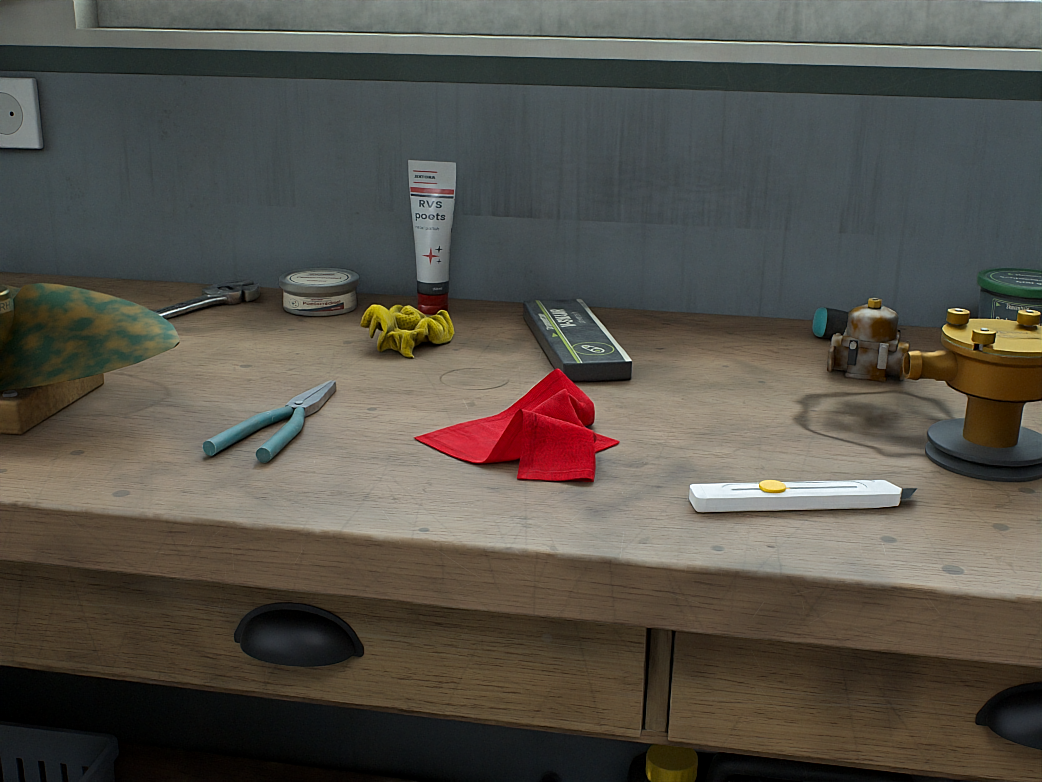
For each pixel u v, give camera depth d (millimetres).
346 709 1647
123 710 1718
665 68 1306
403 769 1661
